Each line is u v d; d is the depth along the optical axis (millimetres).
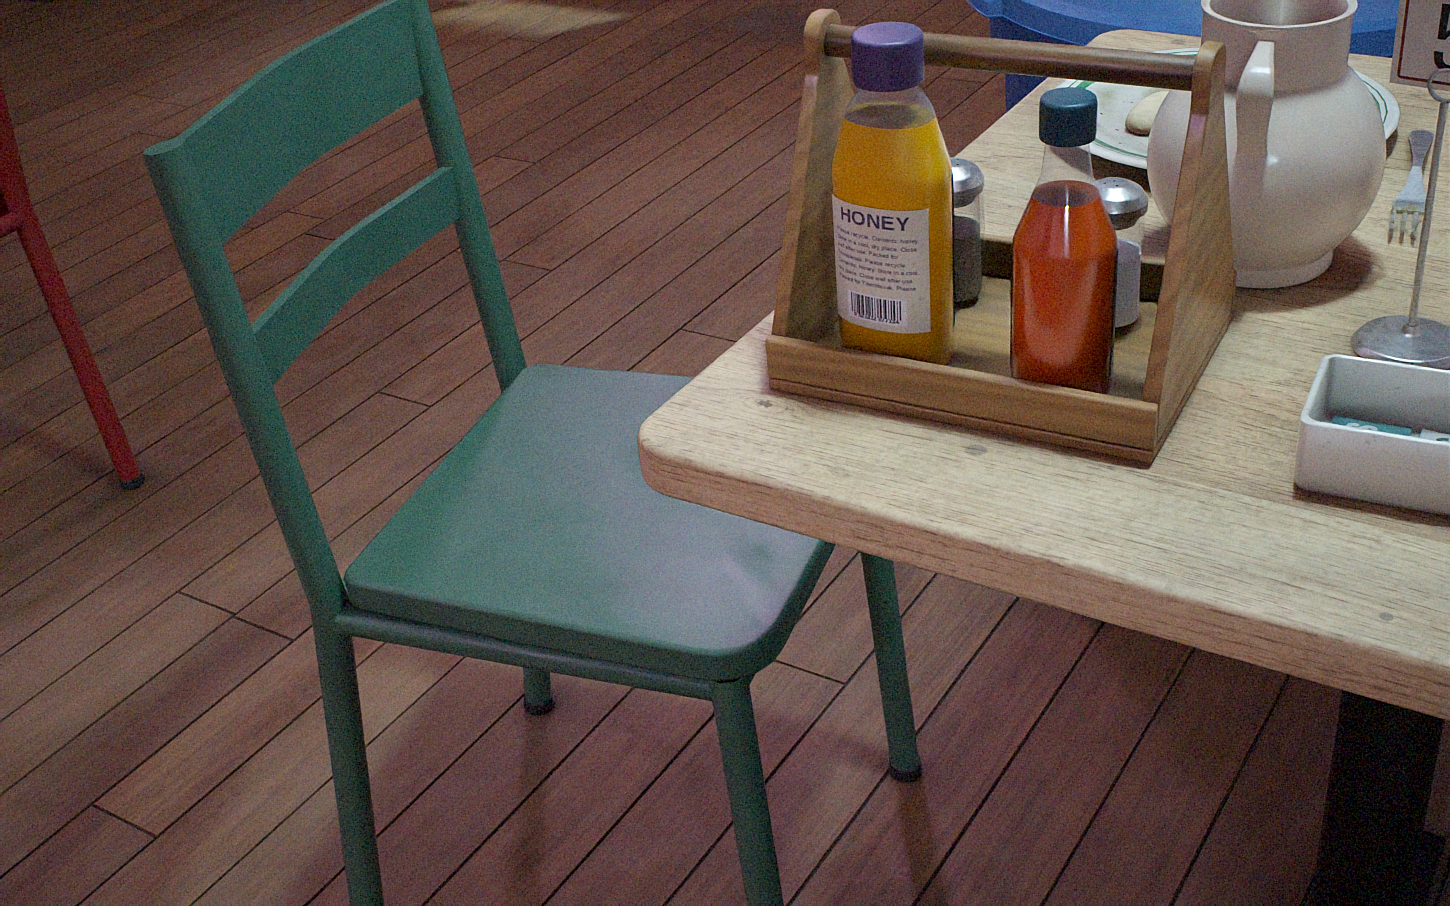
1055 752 1803
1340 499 860
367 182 3328
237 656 2074
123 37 4307
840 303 979
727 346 2628
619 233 3017
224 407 2609
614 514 1432
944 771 1794
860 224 936
